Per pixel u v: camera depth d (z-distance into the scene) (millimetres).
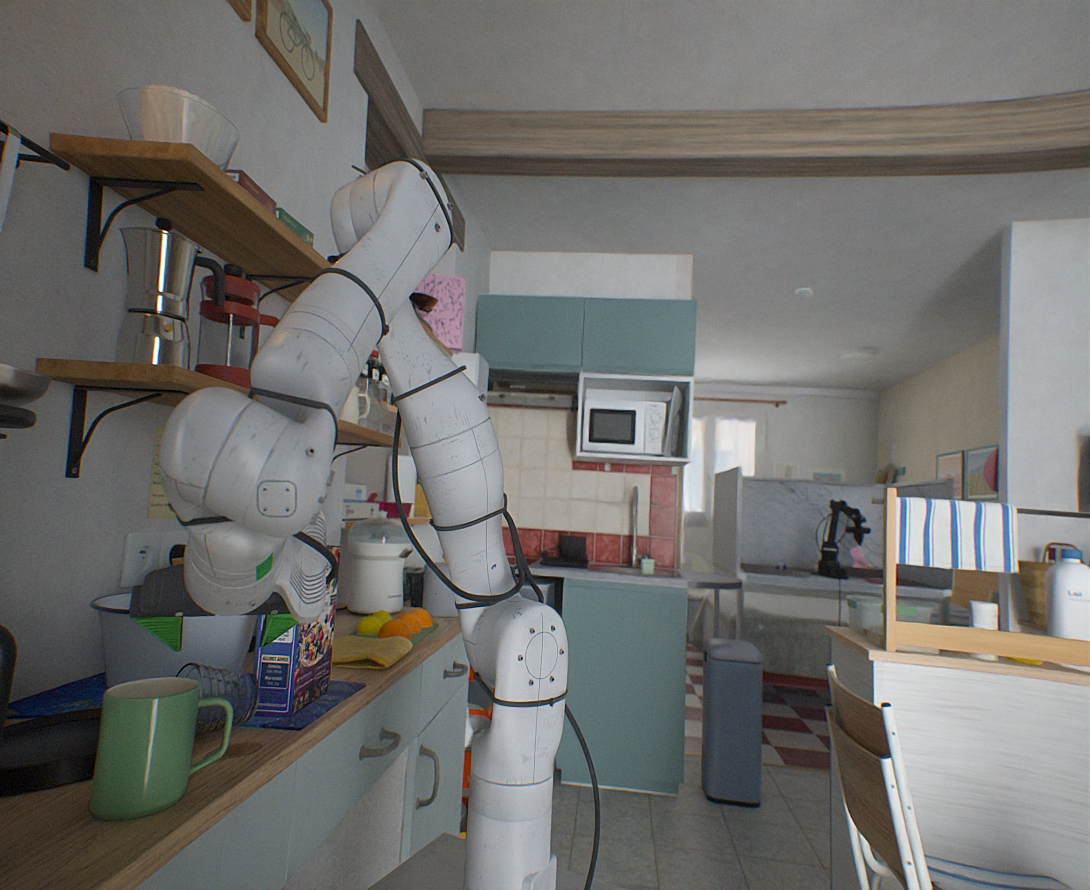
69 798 739
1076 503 3455
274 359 508
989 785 1699
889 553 1745
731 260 4248
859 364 6386
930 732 1718
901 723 1725
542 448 4189
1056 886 1558
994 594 5048
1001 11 2207
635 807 3246
